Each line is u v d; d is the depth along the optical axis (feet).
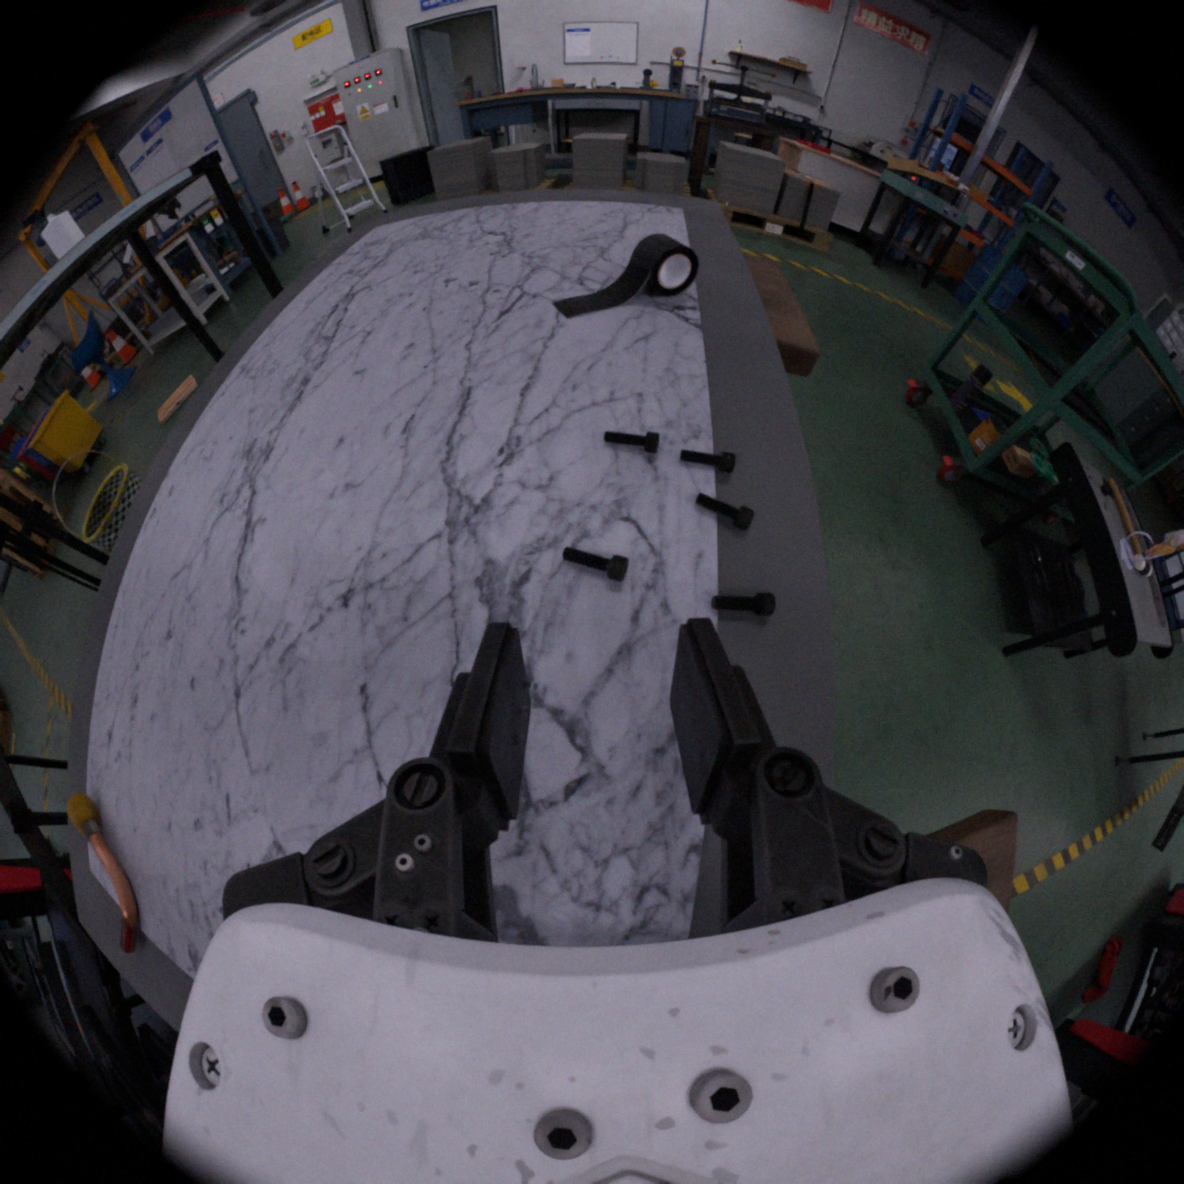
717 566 0.516
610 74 5.633
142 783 0.352
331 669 0.457
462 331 0.697
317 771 0.408
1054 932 1.330
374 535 0.525
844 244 5.723
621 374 0.642
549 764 0.429
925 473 3.195
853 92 4.153
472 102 3.735
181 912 0.277
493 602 0.494
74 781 0.308
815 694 0.468
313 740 0.422
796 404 3.386
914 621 2.635
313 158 3.697
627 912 0.367
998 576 2.813
